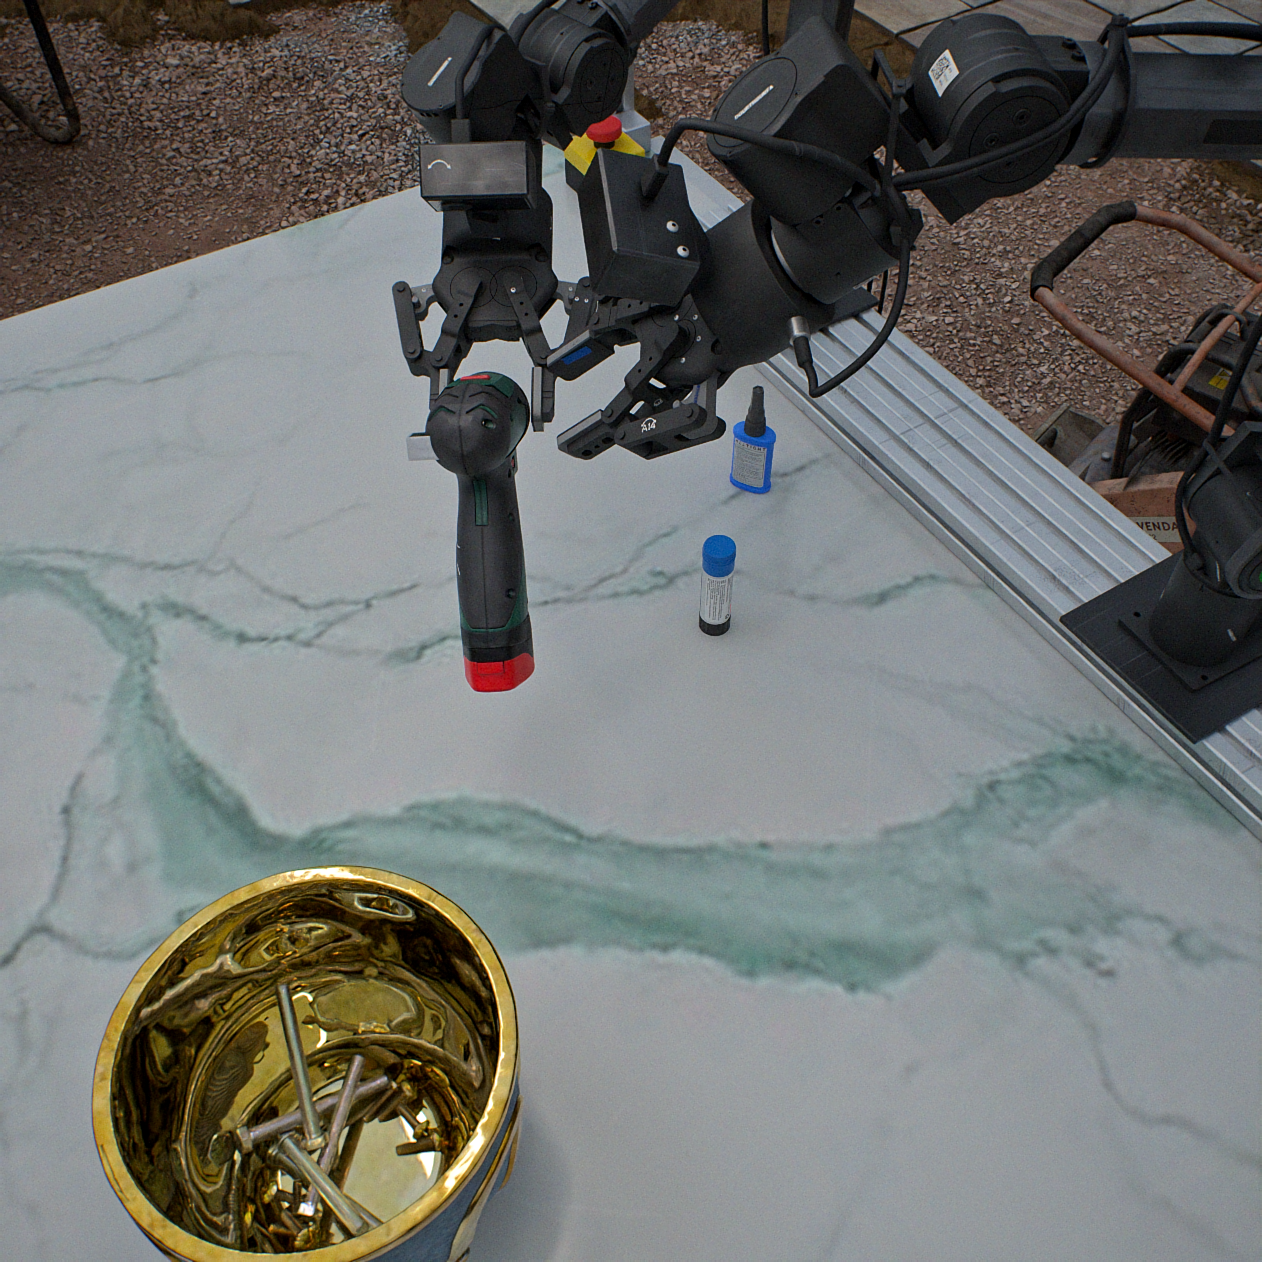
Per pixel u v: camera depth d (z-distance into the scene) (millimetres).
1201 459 869
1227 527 848
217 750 958
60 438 1185
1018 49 568
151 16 3728
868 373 1174
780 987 834
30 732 970
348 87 3463
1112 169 3168
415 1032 770
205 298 1323
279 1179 747
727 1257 730
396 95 3436
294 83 3475
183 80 3491
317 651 1019
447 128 808
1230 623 898
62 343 1277
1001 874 886
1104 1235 736
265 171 3195
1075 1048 807
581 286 830
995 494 1071
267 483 1144
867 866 891
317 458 1165
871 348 608
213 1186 703
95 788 937
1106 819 914
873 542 1092
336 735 966
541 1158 766
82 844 907
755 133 560
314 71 3518
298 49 3601
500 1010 644
